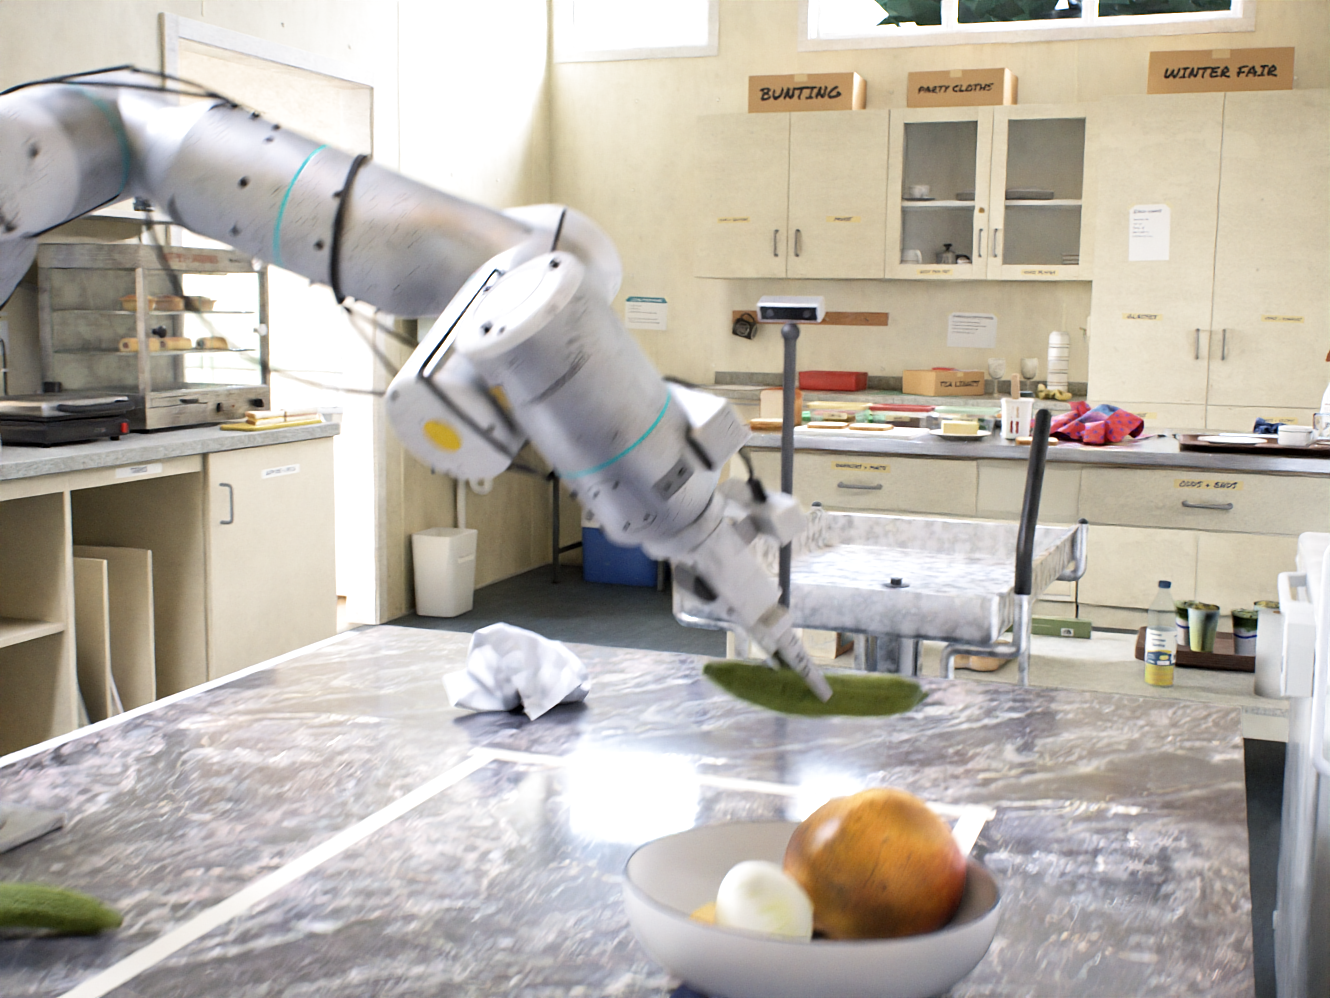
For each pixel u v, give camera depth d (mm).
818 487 4340
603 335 996
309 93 6977
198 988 1160
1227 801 1638
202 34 4800
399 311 1159
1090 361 5988
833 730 1891
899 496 4261
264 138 1146
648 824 1540
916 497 4244
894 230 6377
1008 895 1367
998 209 6220
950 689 2102
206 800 1595
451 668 2183
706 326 7069
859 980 1053
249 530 4202
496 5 6660
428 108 6165
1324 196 5630
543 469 7387
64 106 1137
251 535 4212
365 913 1307
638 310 7176
